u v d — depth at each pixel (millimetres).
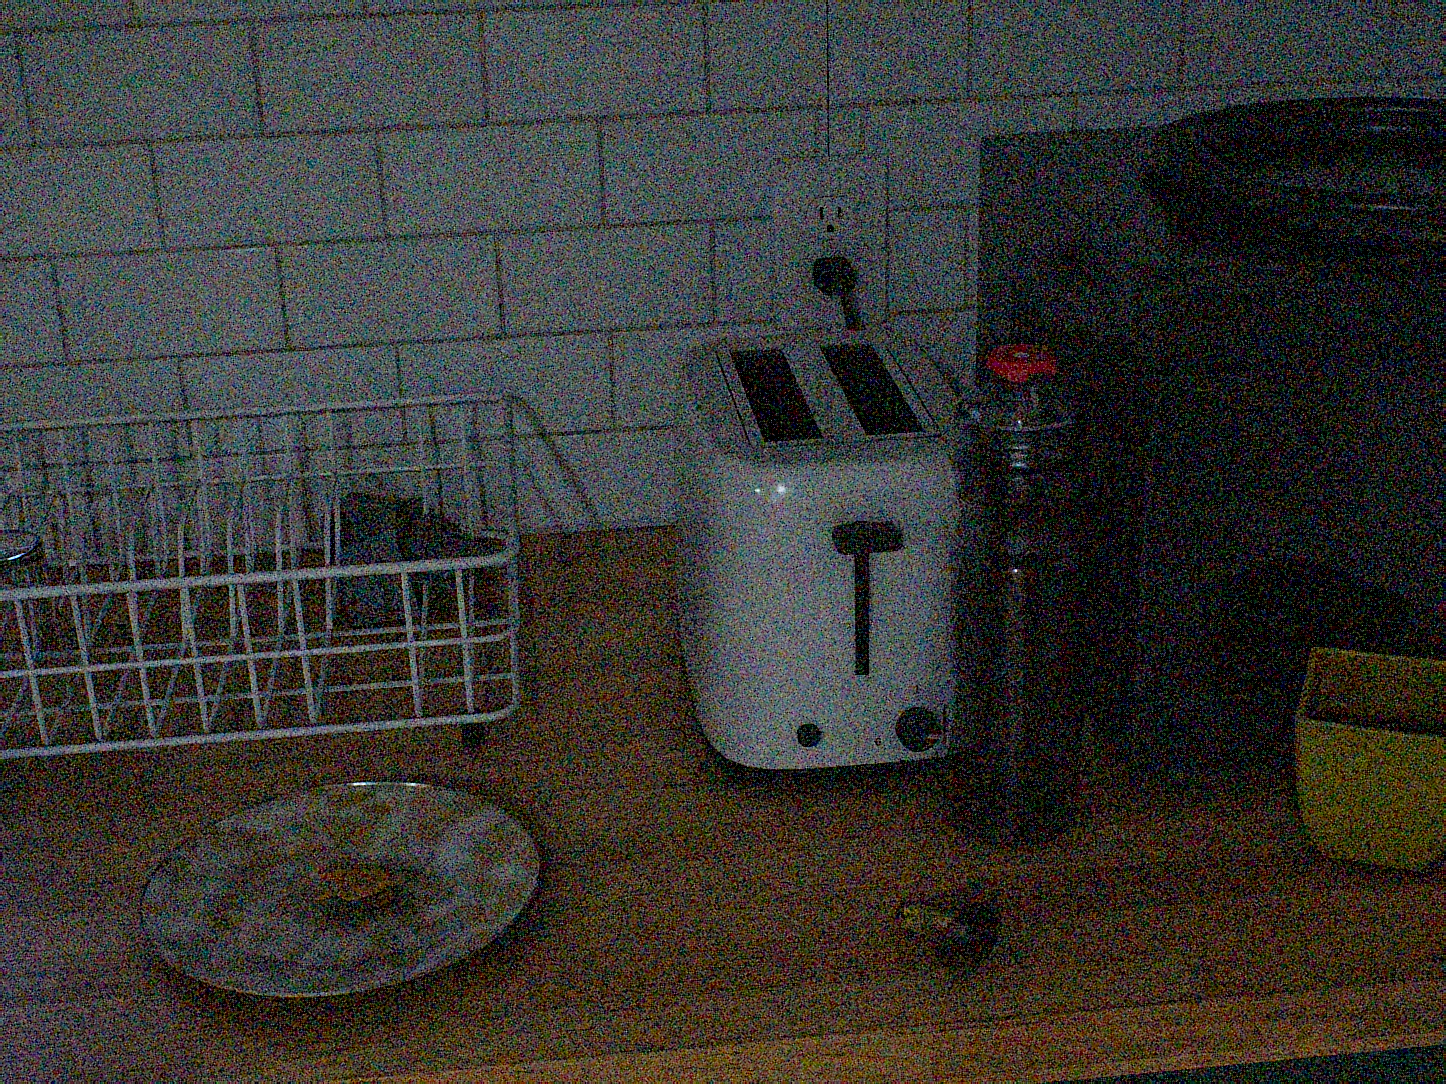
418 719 1184
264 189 1391
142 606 1405
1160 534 1060
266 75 1362
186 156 1377
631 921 1028
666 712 1237
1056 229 1185
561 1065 926
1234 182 1118
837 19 1390
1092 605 1164
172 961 977
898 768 1139
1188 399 1033
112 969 1002
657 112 1401
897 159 1432
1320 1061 1001
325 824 1104
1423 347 1036
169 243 1397
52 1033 955
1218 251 1069
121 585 1125
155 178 1380
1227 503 1058
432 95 1379
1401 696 1080
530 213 1417
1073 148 1313
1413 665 1072
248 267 1410
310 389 1447
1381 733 1003
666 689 1265
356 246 1412
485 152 1398
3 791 1170
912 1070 948
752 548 1090
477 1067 922
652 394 1477
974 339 1488
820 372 1220
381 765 1185
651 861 1080
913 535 1091
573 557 1462
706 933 1016
